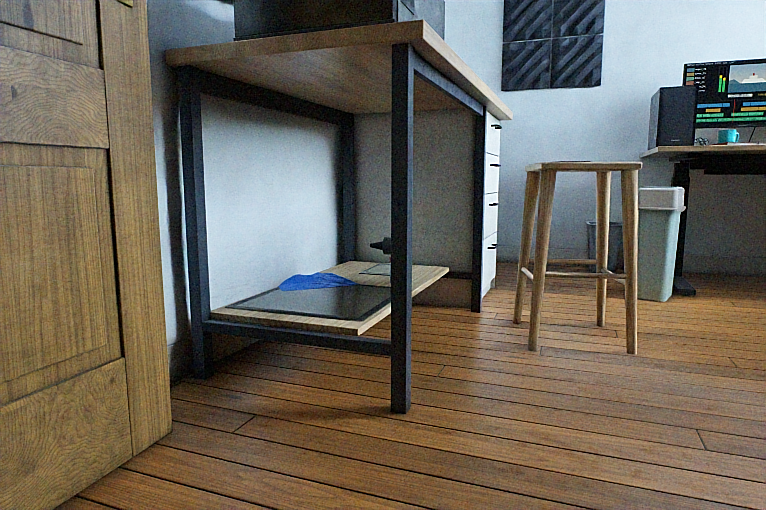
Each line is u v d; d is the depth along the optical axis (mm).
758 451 1061
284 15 1247
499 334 1875
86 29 889
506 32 3311
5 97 756
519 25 3271
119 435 991
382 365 1562
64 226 862
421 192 2261
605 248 1908
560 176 3333
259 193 1775
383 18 1161
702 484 947
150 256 1046
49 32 819
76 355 897
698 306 2285
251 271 1754
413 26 1084
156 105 1323
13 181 776
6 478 783
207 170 1519
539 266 1662
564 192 3337
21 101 779
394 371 1230
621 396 1335
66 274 870
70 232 873
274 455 1051
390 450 1070
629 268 1634
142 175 1016
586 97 3216
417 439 1116
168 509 876
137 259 1014
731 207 3014
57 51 840
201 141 1384
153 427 1076
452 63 1328
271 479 966
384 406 1279
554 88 3276
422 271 2096
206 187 1519
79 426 904
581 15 3152
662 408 1264
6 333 777
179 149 1408
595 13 3115
